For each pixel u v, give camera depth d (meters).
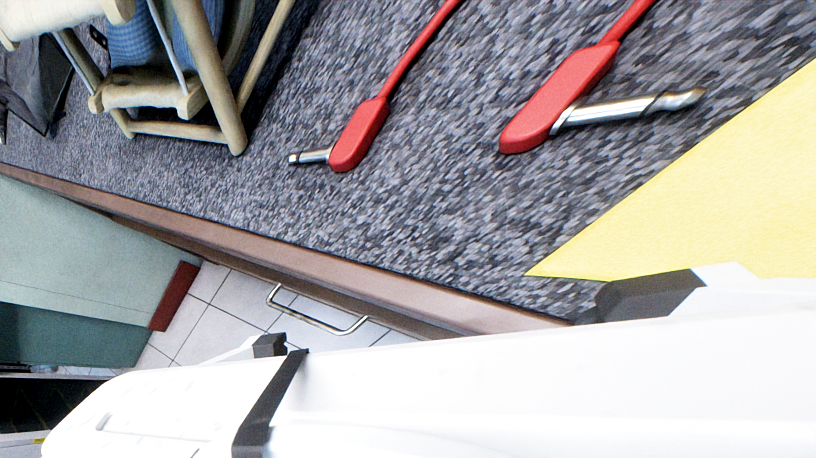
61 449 0.093
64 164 0.355
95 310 1.032
